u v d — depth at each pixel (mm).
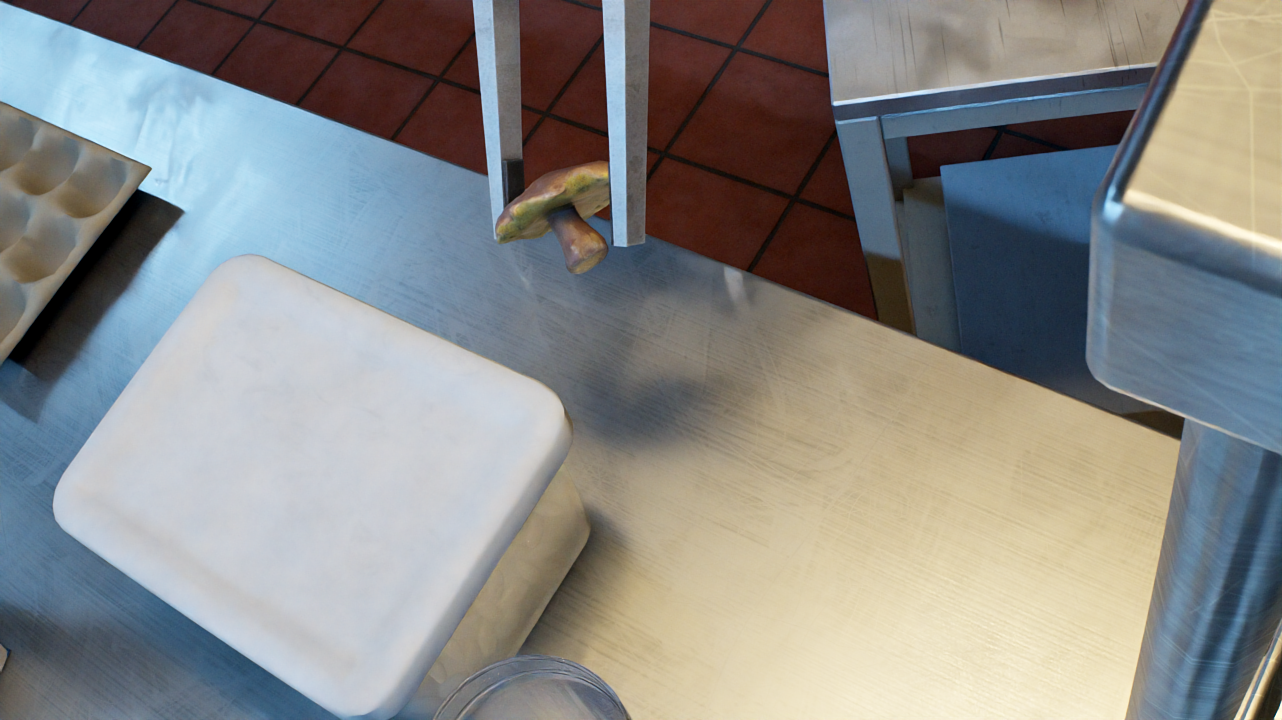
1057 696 569
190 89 888
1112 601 584
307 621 555
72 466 619
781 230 1806
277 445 602
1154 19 749
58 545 727
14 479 758
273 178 827
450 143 2019
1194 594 233
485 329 733
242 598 566
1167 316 136
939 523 621
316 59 2183
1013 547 607
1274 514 196
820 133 1872
